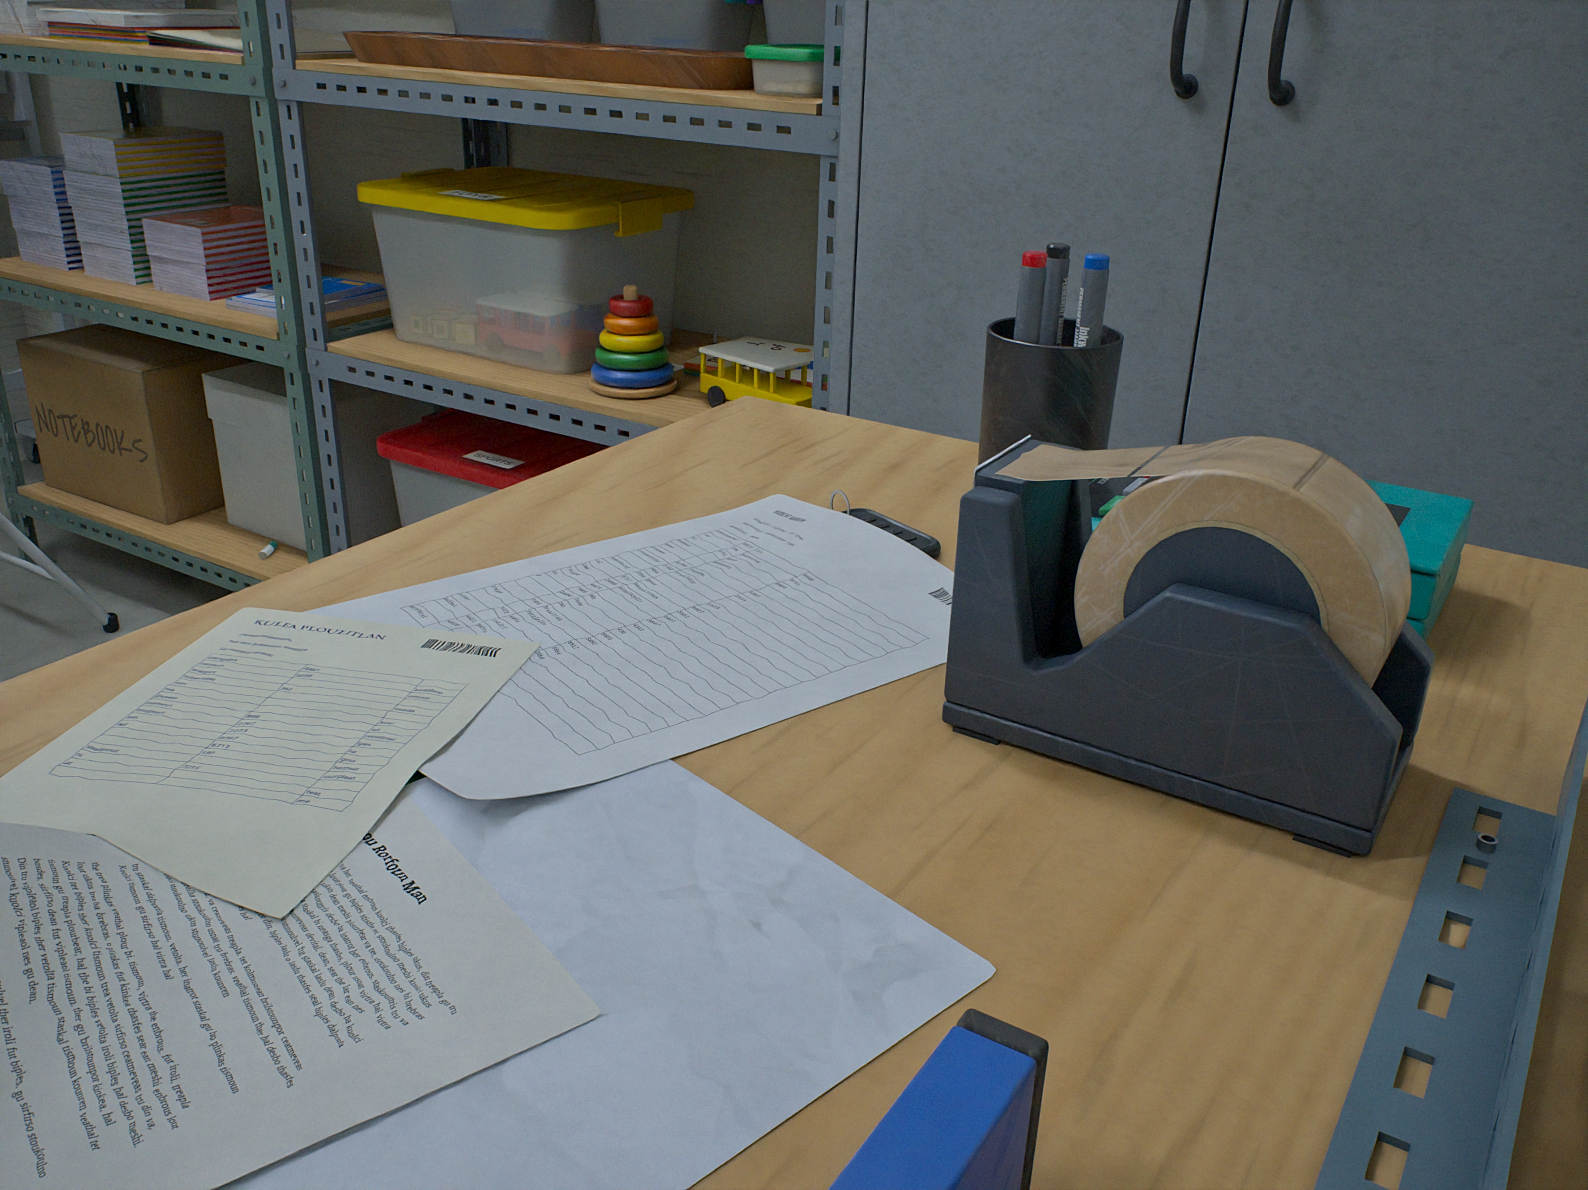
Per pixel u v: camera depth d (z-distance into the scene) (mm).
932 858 473
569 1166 345
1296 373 1221
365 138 2361
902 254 1388
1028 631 528
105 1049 367
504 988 402
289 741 527
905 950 426
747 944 426
